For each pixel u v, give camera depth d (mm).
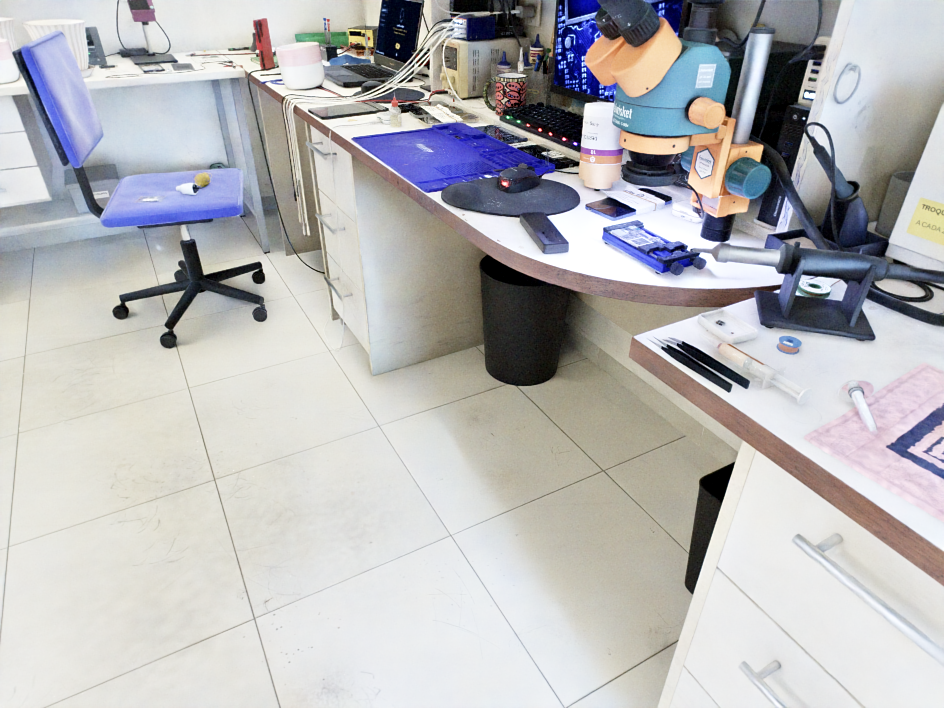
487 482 1612
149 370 2025
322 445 1727
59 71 1820
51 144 2682
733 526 738
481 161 1370
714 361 705
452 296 2003
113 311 2269
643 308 1674
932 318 780
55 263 2697
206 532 1469
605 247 989
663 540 1457
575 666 1200
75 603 1308
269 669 1191
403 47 2195
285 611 1295
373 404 1882
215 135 2974
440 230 1862
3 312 2337
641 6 742
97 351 2117
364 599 1320
